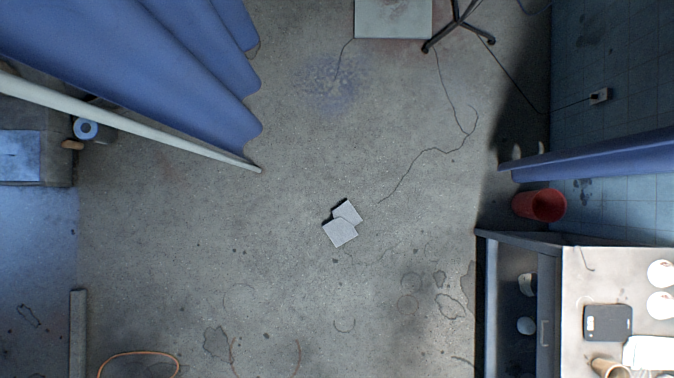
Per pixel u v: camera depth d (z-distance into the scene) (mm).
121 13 712
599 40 1814
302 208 2228
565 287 1328
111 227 2228
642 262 1328
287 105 2228
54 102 601
